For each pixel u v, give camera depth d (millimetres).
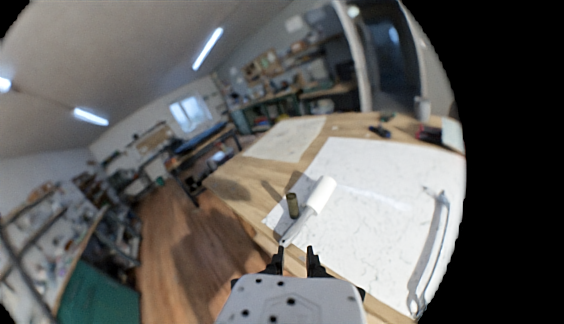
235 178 642
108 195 2826
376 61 2509
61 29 330
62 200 1396
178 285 1088
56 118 1096
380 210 183
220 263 1132
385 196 192
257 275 97
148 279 1279
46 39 292
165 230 1999
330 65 1480
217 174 775
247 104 3008
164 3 704
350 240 191
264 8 1275
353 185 276
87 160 2736
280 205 379
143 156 3931
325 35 1201
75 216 1506
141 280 1297
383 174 229
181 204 2458
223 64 3437
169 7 781
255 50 2389
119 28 716
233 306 70
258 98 2839
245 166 689
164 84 2898
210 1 896
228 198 542
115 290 857
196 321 730
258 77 2818
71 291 484
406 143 215
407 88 1220
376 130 337
